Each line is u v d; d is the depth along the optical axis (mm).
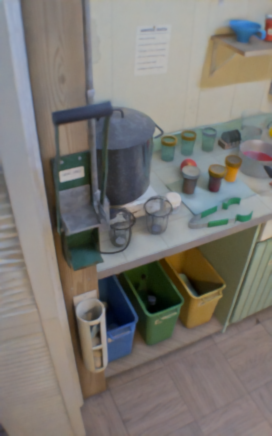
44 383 1190
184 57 1537
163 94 1607
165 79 1565
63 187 934
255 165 1559
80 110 683
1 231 756
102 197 925
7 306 897
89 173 937
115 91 1504
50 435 1496
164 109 1658
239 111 1851
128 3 1304
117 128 1199
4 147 632
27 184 693
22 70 696
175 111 1689
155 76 1537
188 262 2125
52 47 720
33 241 784
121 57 1424
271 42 1476
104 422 1655
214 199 1470
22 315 927
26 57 712
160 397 1751
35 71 736
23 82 711
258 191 1526
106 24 1320
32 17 670
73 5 687
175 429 1634
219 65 1633
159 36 1431
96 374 1625
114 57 1412
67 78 773
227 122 1827
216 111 1789
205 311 1905
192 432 1623
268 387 1783
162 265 2039
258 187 1546
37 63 727
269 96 1875
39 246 798
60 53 735
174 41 1473
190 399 1743
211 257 1927
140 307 1780
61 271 1122
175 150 1749
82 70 776
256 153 1685
